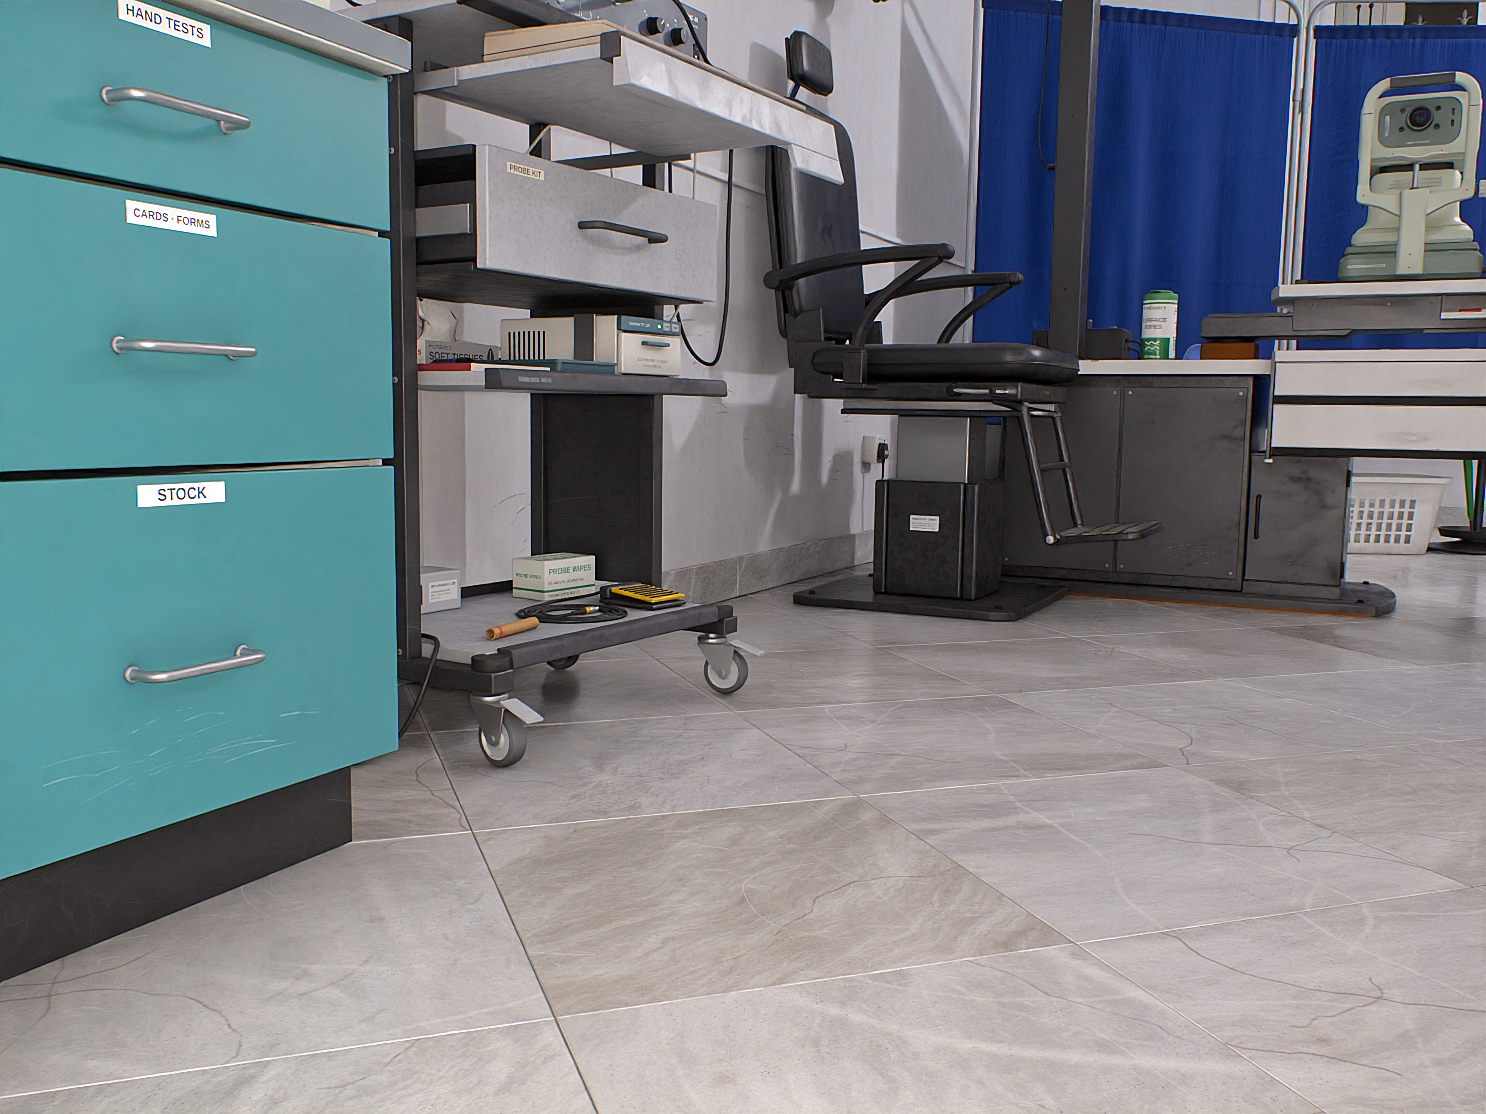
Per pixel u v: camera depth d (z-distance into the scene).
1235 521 3.209
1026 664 2.389
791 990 1.020
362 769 1.626
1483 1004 1.015
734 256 3.106
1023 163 4.063
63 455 0.963
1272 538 3.178
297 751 1.192
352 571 1.240
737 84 1.686
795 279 2.971
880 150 3.913
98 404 0.986
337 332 1.203
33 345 0.936
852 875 1.278
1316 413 3.043
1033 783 1.611
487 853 1.326
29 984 1.011
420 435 2.033
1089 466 3.354
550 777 1.604
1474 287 2.935
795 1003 0.998
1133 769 1.682
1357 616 3.046
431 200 1.644
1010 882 1.266
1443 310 3.028
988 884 1.262
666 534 2.899
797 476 3.520
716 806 1.496
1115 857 1.343
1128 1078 0.892
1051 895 1.233
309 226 1.164
